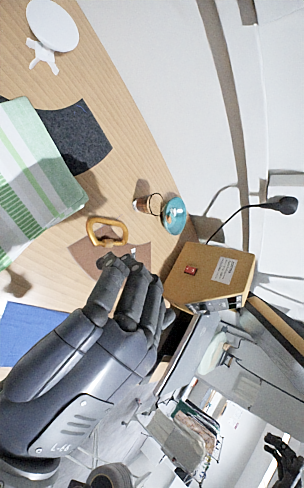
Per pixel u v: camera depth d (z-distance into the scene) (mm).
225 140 265
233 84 179
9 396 52
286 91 150
